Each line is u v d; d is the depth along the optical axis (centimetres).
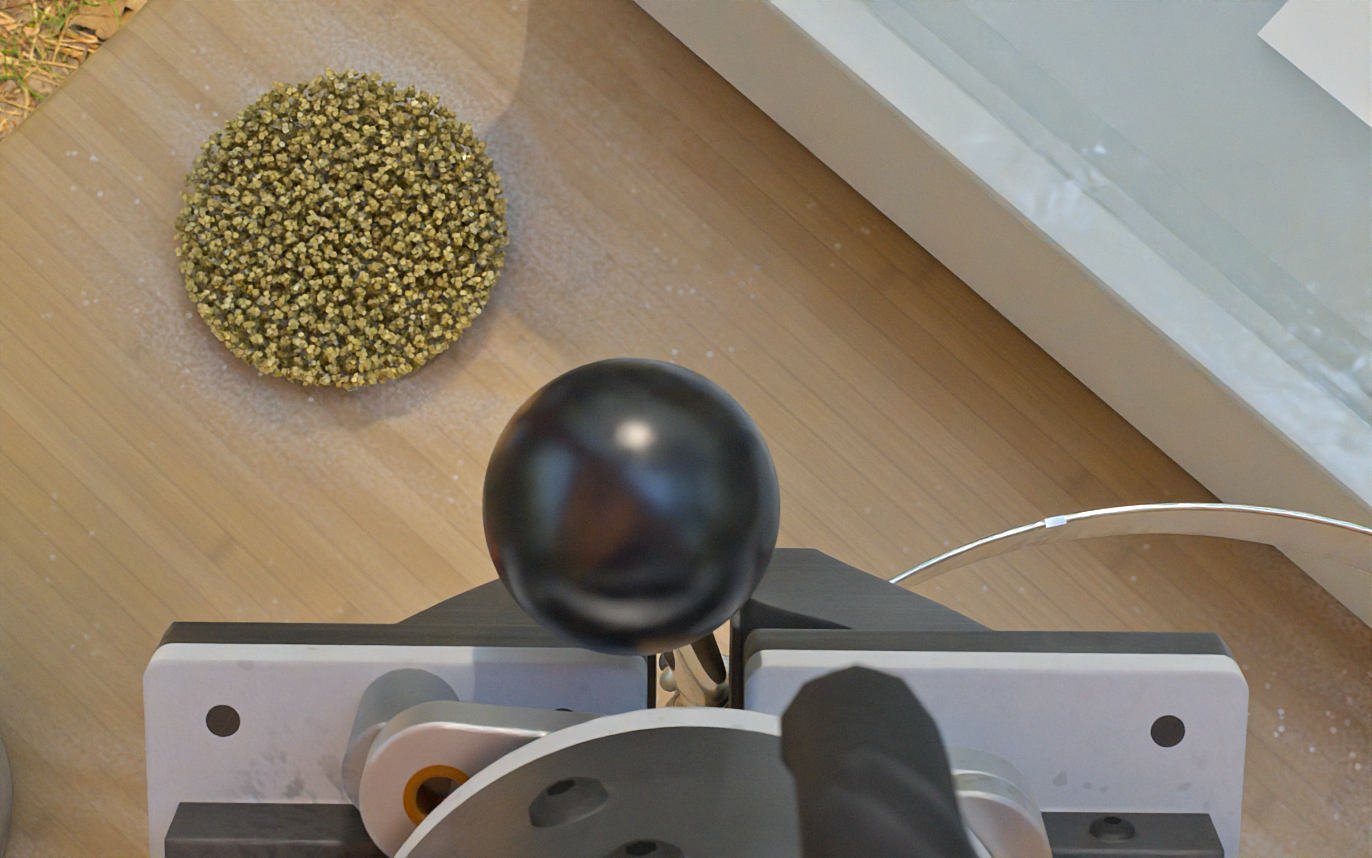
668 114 58.8
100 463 56.9
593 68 59.1
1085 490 56.7
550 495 24.0
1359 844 54.9
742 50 56.4
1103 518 34.7
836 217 58.2
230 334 56.6
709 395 24.6
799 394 57.3
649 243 58.1
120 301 57.8
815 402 57.2
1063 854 25.3
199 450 57.0
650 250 58.1
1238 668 25.9
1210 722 25.8
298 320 56.9
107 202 58.4
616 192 58.4
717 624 24.8
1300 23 50.6
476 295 57.0
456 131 58.8
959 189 53.5
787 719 11.2
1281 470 52.5
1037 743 25.9
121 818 55.1
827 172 58.5
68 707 55.7
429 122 58.3
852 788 9.7
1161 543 56.4
